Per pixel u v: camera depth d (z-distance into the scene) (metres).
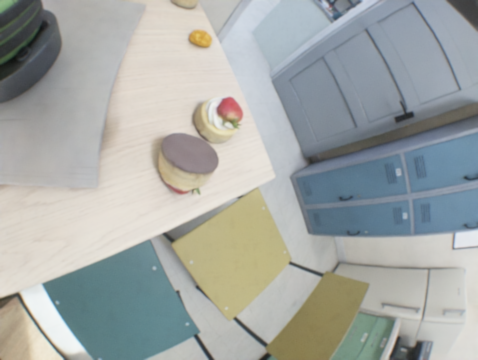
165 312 0.397
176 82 0.277
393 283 0.995
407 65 0.695
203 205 0.265
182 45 0.297
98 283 0.318
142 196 0.217
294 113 1.572
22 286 0.079
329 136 1.388
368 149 1.141
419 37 0.539
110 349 0.256
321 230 1.350
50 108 0.141
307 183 1.339
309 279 1.409
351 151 1.375
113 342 0.272
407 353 0.439
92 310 0.279
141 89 0.239
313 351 0.295
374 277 1.203
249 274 0.588
